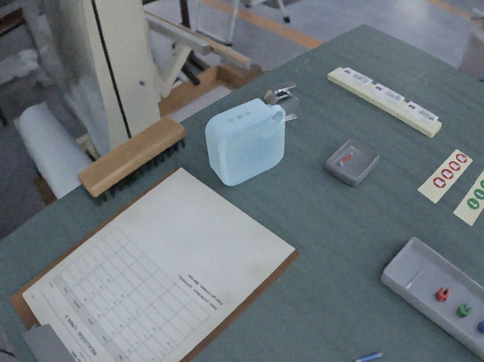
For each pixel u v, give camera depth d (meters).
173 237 0.507
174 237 0.507
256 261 0.480
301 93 0.705
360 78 0.713
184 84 1.745
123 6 0.975
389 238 0.497
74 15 0.885
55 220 0.534
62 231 0.521
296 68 0.761
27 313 0.430
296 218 0.525
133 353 0.402
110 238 0.507
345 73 0.725
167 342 0.412
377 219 0.518
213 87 1.837
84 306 0.440
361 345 0.404
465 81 0.735
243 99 0.699
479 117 0.656
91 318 0.429
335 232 0.508
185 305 0.443
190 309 0.439
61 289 0.455
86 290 0.455
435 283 0.444
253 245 0.495
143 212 0.535
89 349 0.402
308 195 0.550
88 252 0.493
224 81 1.862
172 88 1.771
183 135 0.594
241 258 0.483
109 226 0.520
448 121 0.649
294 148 0.612
